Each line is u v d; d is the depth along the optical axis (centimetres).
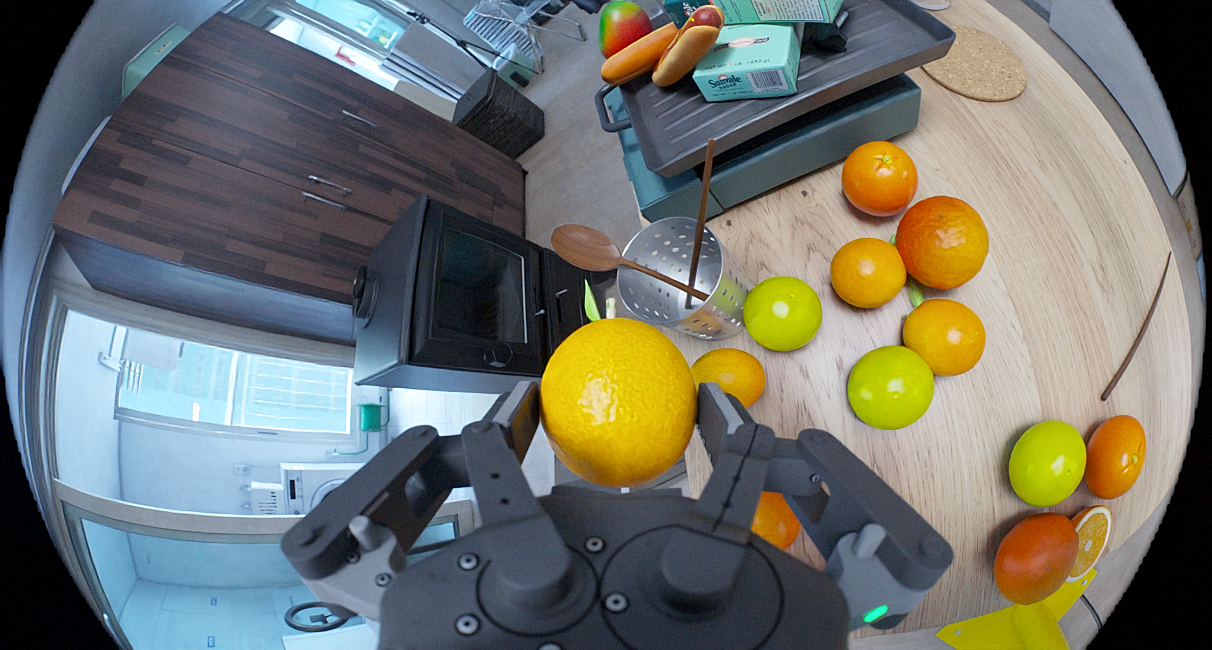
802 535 25.7
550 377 12.6
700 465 34.4
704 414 12.4
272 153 79.5
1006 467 15.5
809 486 8.2
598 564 5.0
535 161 203.2
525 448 11.6
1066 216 14.1
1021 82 15.7
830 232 31.3
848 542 5.2
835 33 20.1
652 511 6.4
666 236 32.1
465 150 161.2
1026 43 13.8
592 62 197.4
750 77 23.8
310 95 93.1
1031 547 8.3
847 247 24.8
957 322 17.7
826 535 6.4
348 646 65.8
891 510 5.1
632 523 6.1
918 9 15.2
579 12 239.1
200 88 53.2
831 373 28.6
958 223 17.1
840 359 28.4
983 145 20.7
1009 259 18.8
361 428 245.1
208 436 139.1
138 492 73.6
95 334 57.2
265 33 72.9
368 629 81.5
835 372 28.4
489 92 165.5
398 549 5.6
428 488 8.8
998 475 15.8
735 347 35.4
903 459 22.3
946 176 23.7
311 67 93.4
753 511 5.5
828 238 31.3
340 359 132.3
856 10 20.7
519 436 11.0
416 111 139.4
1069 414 12.0
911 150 26.3
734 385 28.5
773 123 25.0
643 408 11.0
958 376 20.8
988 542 14.1
